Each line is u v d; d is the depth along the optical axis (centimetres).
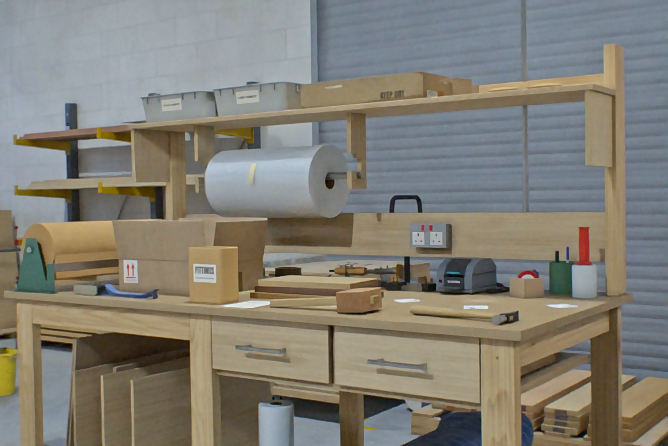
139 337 336.9
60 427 478.0
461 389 218.8
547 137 529.0
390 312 242.8
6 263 820.8
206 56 691.7
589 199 514.7
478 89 301.4
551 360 260.9
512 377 210.9
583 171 517.0
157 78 723.4
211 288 270.0
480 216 306.3
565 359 273.8
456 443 268.2
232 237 297.3
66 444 317.0
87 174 776.7
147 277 307.7
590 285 267.9
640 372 498.9
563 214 289.2
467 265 286.1
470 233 308.7
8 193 843.0
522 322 219.5
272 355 253.2
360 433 334.6
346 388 241.1
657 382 464.5
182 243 295.4
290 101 324.4
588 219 284.5
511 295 276.1
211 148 360.1
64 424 484.4
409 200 583.8
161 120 358.3
